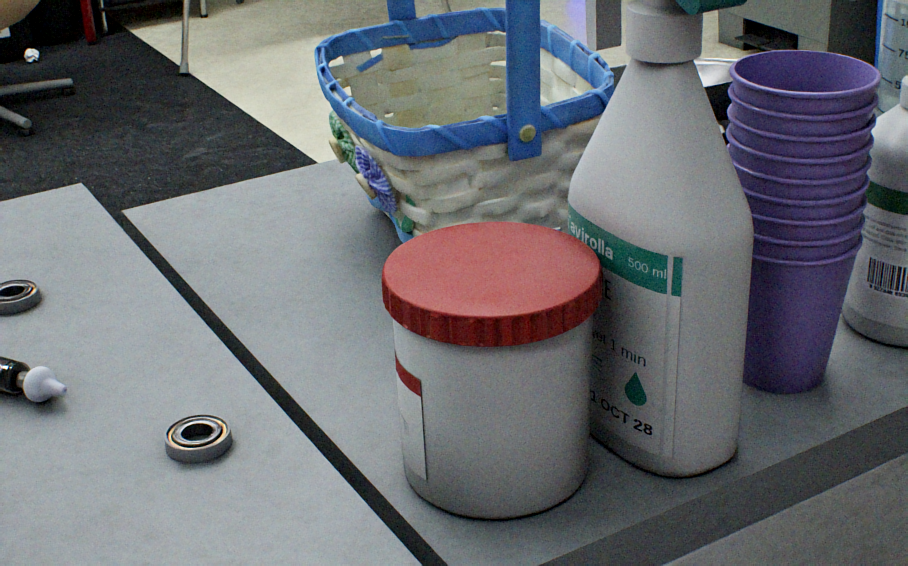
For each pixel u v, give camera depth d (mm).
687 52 519
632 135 537
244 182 926
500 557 534
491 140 701
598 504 565
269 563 506
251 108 3765
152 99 3885
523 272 539
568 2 4742
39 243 795
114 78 4102
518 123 695
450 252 559
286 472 562
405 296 523
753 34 4106
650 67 529
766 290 611
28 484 560
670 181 525
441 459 549
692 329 541
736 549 597
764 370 637
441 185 714
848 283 623
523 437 536
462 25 853
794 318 615
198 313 776
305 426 649
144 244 853
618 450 593
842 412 623
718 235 526
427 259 554
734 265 535
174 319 696
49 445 588
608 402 588
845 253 602
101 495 551
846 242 599
